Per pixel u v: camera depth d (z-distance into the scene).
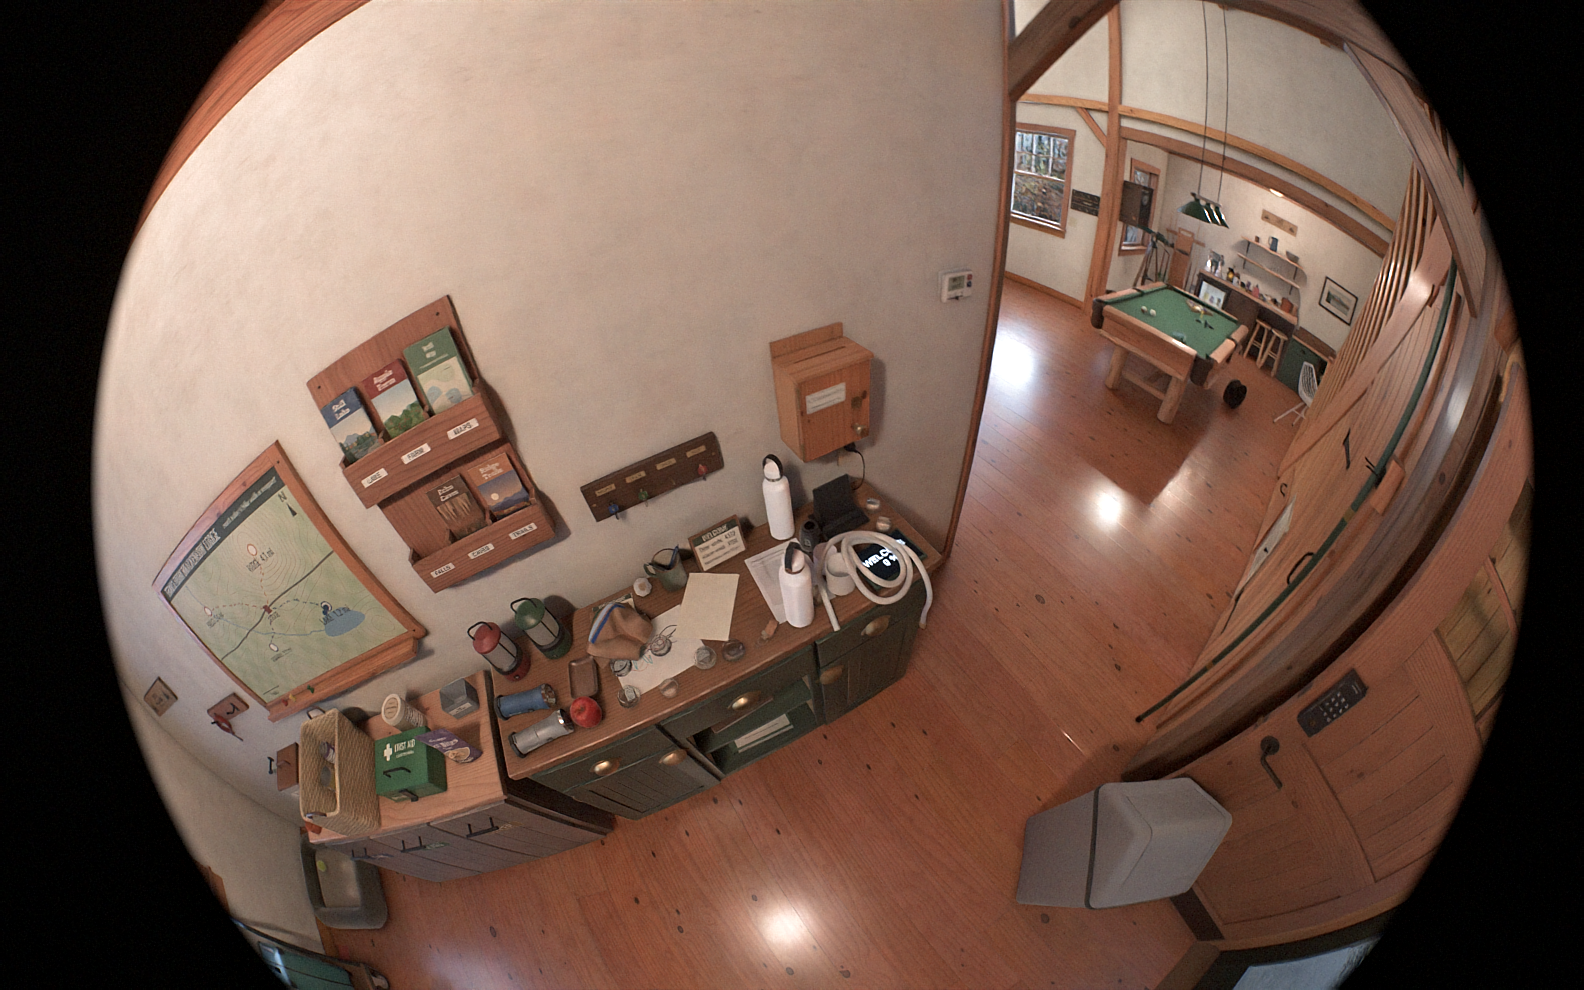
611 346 0.850
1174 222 4.666
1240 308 3.970
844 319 1.129
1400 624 0.251
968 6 0.687
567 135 0.559
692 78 0.602
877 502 1.359
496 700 0.866
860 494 1.441
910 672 1.878
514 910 0.988
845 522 1.323
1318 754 0.417
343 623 0.704
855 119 0.806
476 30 0.325
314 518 0.561
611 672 1.014
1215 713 0.916
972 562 2.295
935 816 1.390
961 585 2.196
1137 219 3.877
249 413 0.369
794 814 1.444
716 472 1.192
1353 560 0.532
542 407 0.832
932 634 2.007
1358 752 0.292
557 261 0.691
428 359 0.604
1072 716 1.604
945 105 0.871
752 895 1.194
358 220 0.400
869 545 1.271
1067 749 1.499
